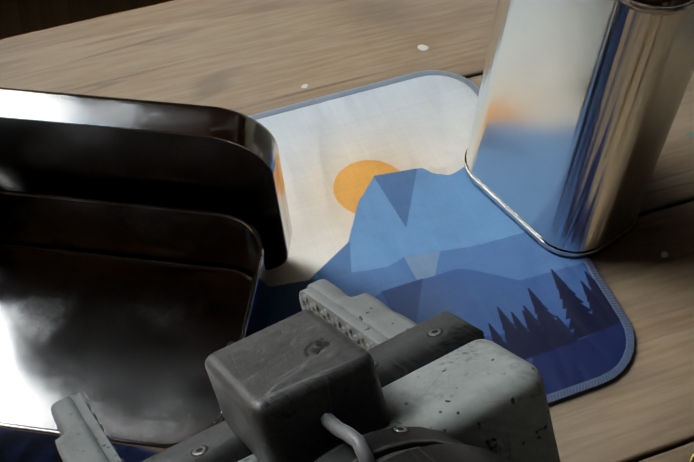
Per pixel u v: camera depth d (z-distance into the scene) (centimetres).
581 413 48.0
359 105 59.9
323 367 24.5
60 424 32.9
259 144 42.5
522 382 26.1
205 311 50.7
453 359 27.5
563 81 46.7
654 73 44.1
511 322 50.8
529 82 48.6
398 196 55.7
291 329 26.7
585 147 47.7
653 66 43.7
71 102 42.4
